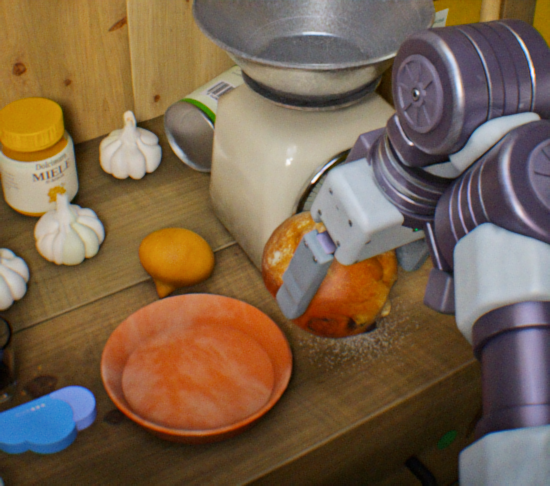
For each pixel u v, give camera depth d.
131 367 0.767
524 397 0.452
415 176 0.598
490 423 0.451
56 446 0.697
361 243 0.612
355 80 0.771
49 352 0.783
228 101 0.867
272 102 0.804
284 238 0.740
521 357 0.465
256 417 0.706
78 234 0.863
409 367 0.783
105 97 1.016
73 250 0.856
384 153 0.607
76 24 0.957
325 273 0.659
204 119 0.953
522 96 0.543
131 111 1.044
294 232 0.739
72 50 0.967
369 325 0.738
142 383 0.754
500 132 0.530
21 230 0.907
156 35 1.018
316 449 0.719
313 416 0.740
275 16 0.880
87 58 0.982
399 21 0.845
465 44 0.538
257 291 0.852
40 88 0.966
